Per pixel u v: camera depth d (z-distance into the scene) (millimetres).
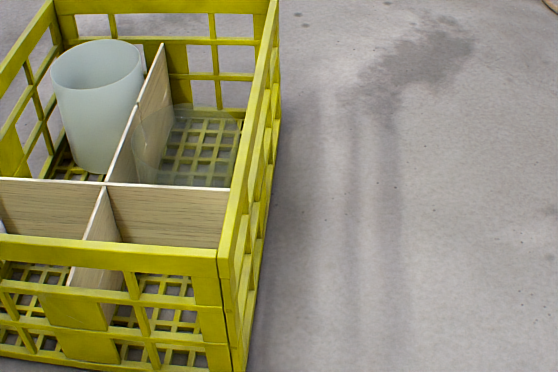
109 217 651
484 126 890
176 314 670
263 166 716
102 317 560
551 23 1096
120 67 842
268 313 679
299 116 912
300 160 847
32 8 1176
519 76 976
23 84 992
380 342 649
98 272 623
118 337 574
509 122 895
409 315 671
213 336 558
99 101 750
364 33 1067
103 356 604
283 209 785
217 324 545
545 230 749
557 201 782
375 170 830
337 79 974
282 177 825
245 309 598
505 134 877
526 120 898
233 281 523
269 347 649
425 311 674
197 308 531
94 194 649
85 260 504
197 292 518
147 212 659
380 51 1027
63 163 854
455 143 865
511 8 1132
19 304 688
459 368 622
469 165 833
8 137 708
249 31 1078
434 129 886
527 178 813
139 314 547
